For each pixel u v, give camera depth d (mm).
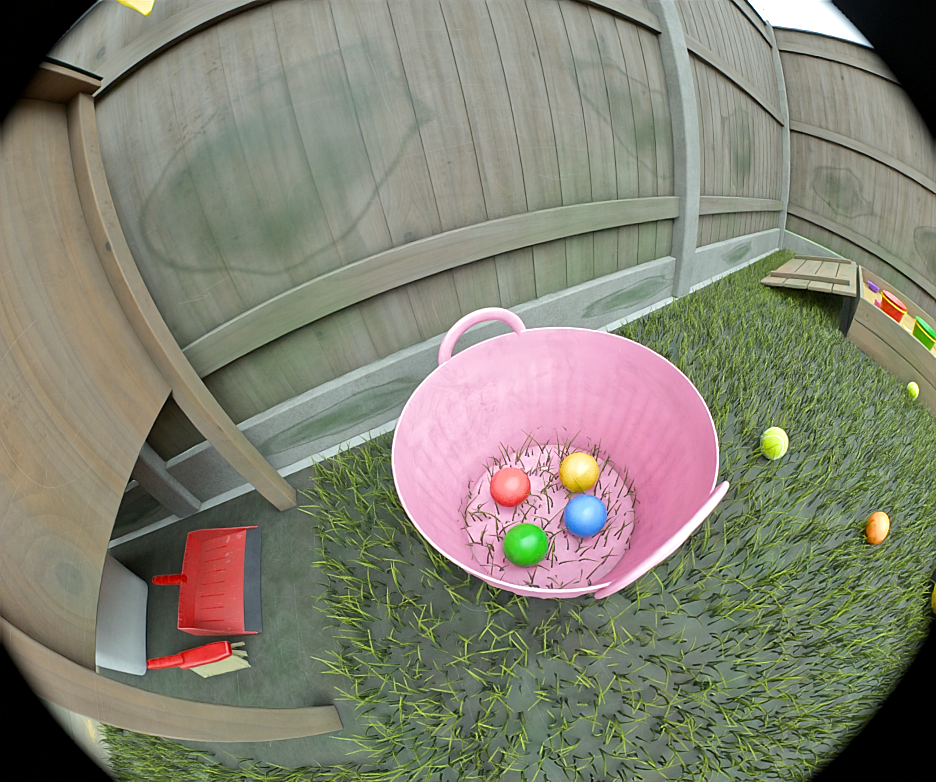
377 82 333
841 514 227
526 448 571
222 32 141
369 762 173
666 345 682
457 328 407
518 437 555
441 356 419
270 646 322
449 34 305
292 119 319
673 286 900
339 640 341
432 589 402
